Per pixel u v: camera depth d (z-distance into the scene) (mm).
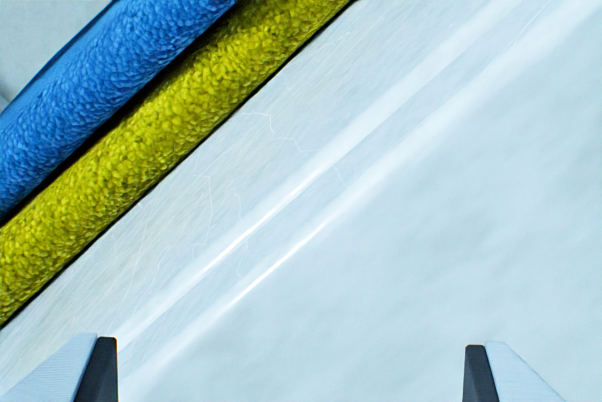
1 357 274
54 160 293
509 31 176
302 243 177
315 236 176
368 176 175
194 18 277
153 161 289
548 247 176
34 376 130
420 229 175
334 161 198
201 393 184
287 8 281
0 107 545
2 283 296
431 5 221
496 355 140
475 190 173
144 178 291
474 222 175
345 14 280
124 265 248
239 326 180
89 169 290
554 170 172
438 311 179
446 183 173
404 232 175
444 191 174
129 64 282
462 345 180
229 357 182
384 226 175
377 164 175
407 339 180
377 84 205
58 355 136
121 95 286
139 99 304
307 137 214
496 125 171
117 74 283
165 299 206
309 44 285
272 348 181
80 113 287
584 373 181
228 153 257
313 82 247
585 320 179
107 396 135
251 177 223
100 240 294
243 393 184
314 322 180
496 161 172
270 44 283
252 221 202
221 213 218
